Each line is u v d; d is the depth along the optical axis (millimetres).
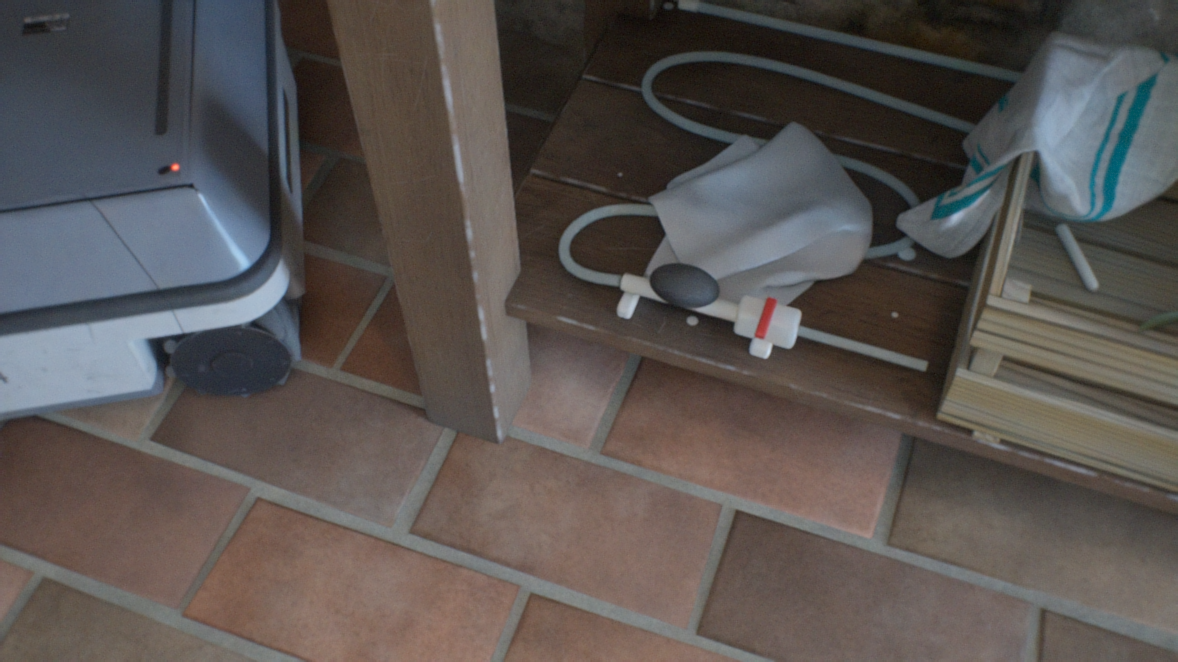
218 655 994
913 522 1056
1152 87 932
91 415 1143
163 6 1104
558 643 995
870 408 919
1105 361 779
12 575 1042
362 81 771
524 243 1028
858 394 926
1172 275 975
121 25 1091
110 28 1089
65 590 1033
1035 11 1187
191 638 1005
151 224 969
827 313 975
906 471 1089
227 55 1106
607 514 1067
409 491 1087
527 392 1149
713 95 1138
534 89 1414
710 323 971
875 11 1262
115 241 969
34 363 1028
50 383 1054
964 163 1076
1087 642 987
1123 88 923
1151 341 757
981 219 956
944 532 1049
